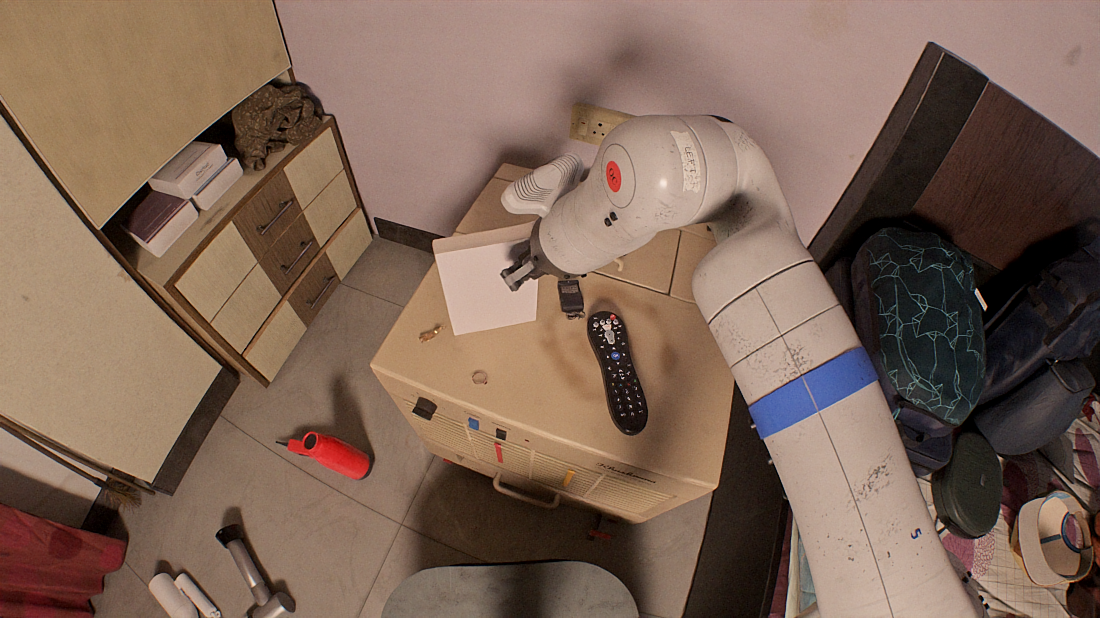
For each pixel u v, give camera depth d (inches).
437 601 24.43
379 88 38.92
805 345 6.59
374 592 33.25
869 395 5.96
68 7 14.52
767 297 7.09
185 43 25.42
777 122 27.98
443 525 37.82
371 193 53.12
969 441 20.51
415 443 42.71
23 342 18.21
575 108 32.76
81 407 24.15
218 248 33.31
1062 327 15.48
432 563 35.50
